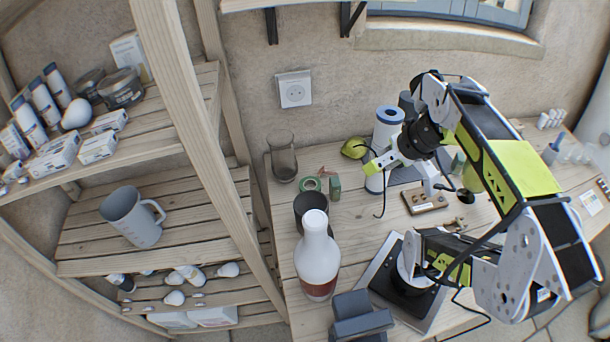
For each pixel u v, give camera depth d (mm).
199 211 671
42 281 495
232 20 524
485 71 778
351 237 634
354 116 825
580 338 931
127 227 514
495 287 207
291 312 518
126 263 564
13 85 370
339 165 795
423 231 443
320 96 735
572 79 867
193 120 303
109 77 389
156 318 961
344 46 631
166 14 202
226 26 533
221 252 592
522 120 964
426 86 337
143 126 367
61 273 522
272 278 752
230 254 588
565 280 128
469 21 732
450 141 350
